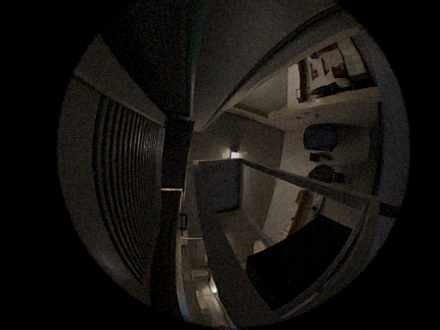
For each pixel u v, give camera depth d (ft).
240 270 0.210
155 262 0.460
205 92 0.985
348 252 0.334
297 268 0.281
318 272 0.210
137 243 0.315
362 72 2.409
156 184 0.780
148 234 0.503
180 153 2.068
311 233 0.485
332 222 0.510
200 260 7.667
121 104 0.246
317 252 0.331
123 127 0.284
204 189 0.823
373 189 2.514
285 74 9.952
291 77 9.442
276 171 1.347
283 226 7.658
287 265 0.315
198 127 3.510
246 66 0.551
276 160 9.863
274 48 0.388
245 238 9.325
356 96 2.186
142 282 0.164
